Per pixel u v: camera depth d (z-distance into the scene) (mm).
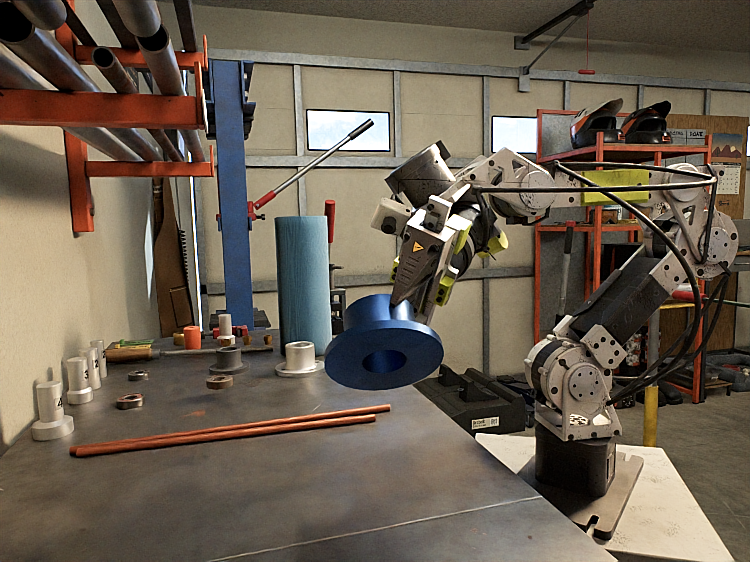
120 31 927
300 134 2981
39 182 846
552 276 3458
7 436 673
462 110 3266
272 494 506
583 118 2998
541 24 3205
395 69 3085
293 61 2917
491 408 2746
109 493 516
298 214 3047
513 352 3555
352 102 3067
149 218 2070
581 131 3010
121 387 859
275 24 2916
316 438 635
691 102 3755
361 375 457
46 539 441
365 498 494
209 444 625
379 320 407
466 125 3284
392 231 562
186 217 2891
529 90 3342
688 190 595
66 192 989
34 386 774
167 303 2215
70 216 1006
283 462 573
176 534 444
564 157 3063
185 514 474
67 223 984
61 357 904
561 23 3193
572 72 3420
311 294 1004
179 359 1031
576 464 615
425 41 3169
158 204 2246
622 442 2647
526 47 3330
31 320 777
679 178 592
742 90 3834
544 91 3414
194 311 2955
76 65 481
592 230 2856
